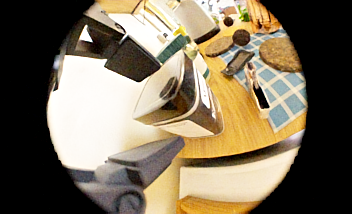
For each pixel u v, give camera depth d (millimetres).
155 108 51
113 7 133
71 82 63
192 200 77
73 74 66
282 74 64
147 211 64
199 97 62
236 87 126
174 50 119
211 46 225
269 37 90
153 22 419
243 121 95
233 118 109
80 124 65
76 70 71
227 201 57
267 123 68
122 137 109
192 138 142
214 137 116
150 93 75
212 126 84
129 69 55
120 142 103
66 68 55
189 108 52
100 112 95
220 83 157
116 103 122
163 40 403
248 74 78
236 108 112
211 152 106
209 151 109
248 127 86
